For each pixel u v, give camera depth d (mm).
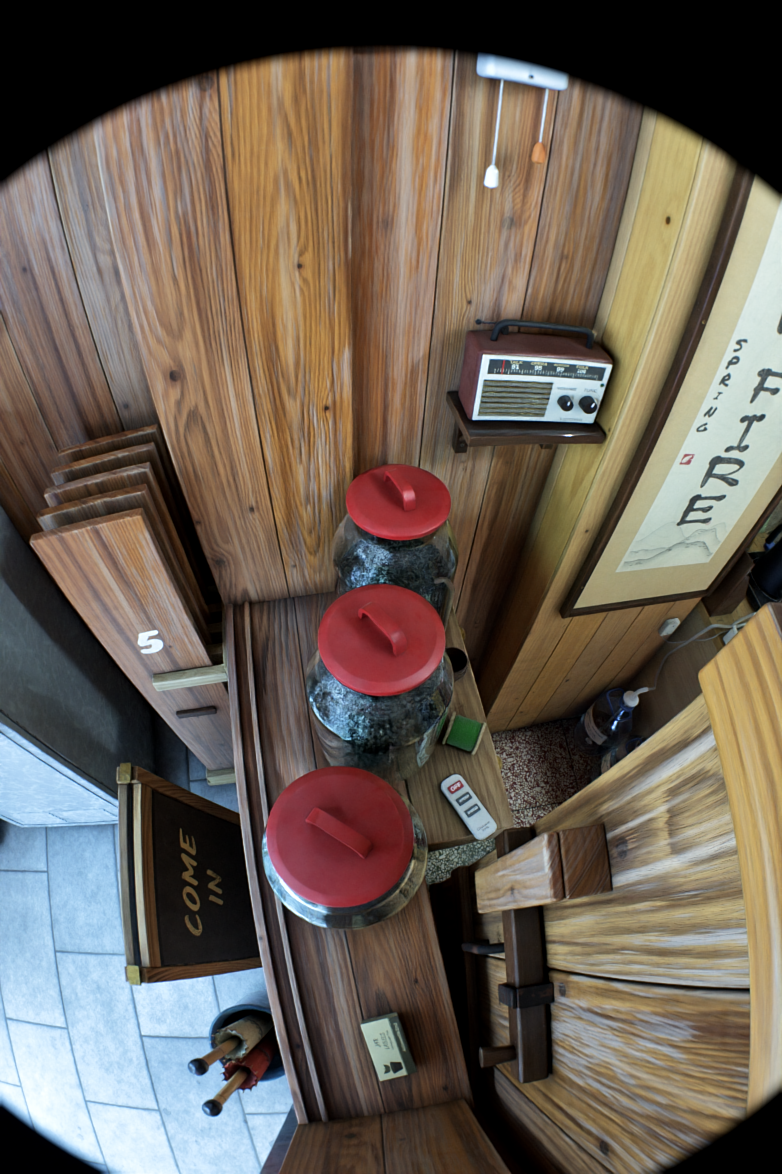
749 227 376
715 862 242
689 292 490
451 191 475
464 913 916
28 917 1403
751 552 1312
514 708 1658
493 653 1517
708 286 462
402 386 752
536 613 1166
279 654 1025
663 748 314
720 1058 184
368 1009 707
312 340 606
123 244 418
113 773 1346
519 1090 533
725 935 217
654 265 492
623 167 428
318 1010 702
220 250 464
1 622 874
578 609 1143
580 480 860
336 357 636
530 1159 422
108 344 686
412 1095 624
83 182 424
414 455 883
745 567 1067
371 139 399
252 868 808
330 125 347
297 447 761
